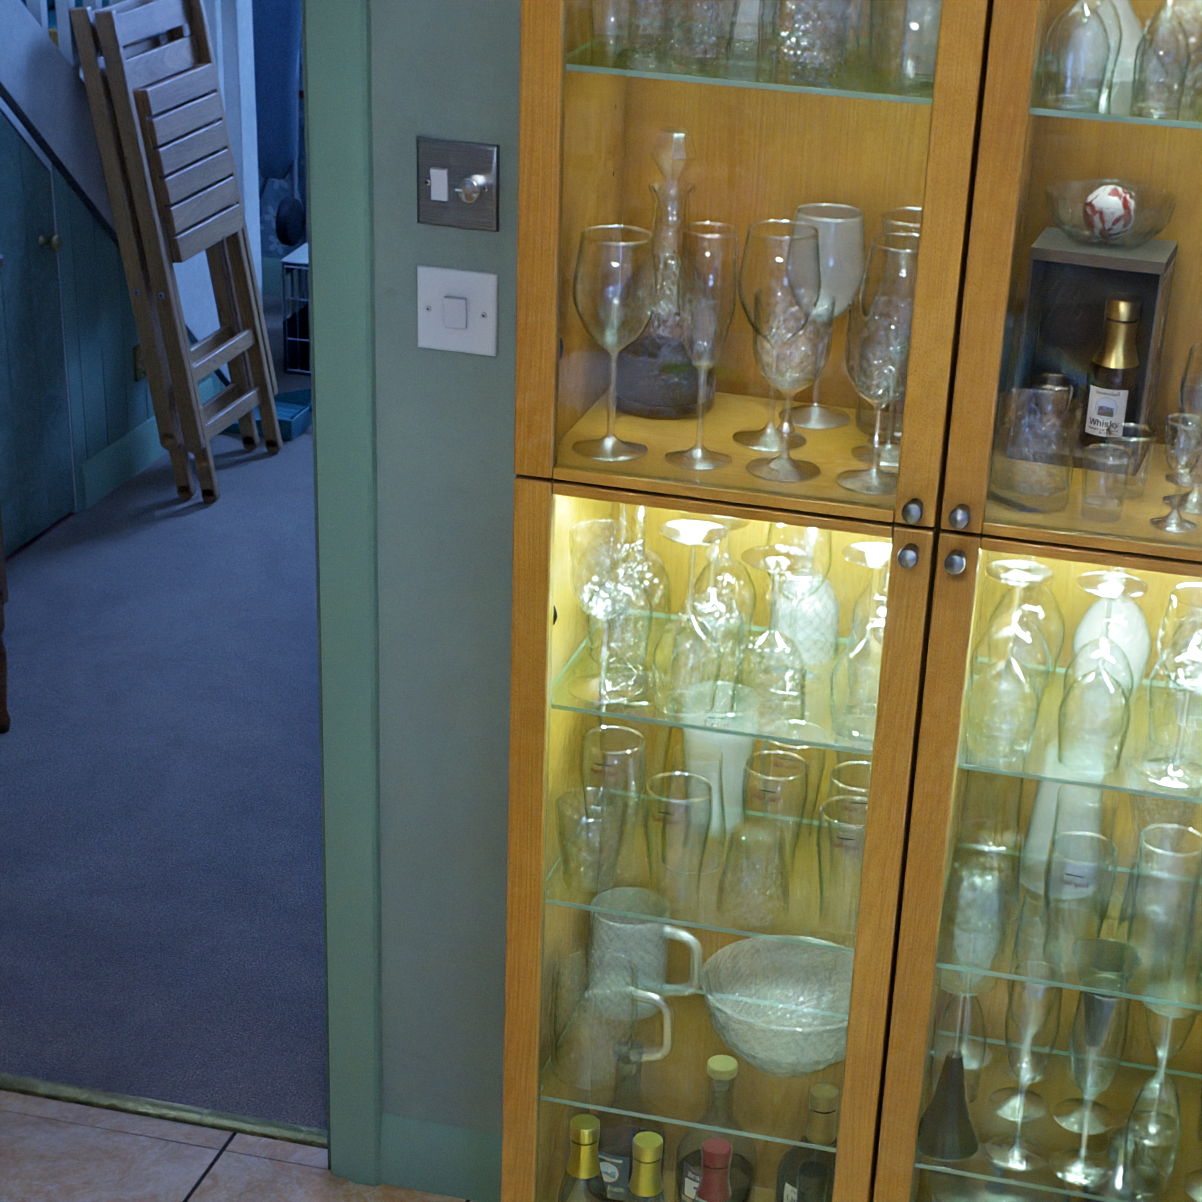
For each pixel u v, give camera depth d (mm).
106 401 5163
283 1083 3247
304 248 6026
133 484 5278
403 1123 3015
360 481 2643
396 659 2745
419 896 2873
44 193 4781
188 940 3568
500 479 2621
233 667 4444
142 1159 3082
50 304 4867
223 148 5251
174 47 5066
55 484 4996
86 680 4363
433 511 2656
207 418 5306
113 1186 3029
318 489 2668
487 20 2416
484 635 2706
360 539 2672
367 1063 2973
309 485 5329
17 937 3554
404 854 2853
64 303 4919
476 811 2805
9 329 4721
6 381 4739
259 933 3595
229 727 4218
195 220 5064
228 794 3991
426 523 2664
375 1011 2939
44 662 4423
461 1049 2952
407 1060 2978
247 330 5367
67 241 4895
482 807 2800
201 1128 3148
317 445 2646
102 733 4172
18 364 4775
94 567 4842
